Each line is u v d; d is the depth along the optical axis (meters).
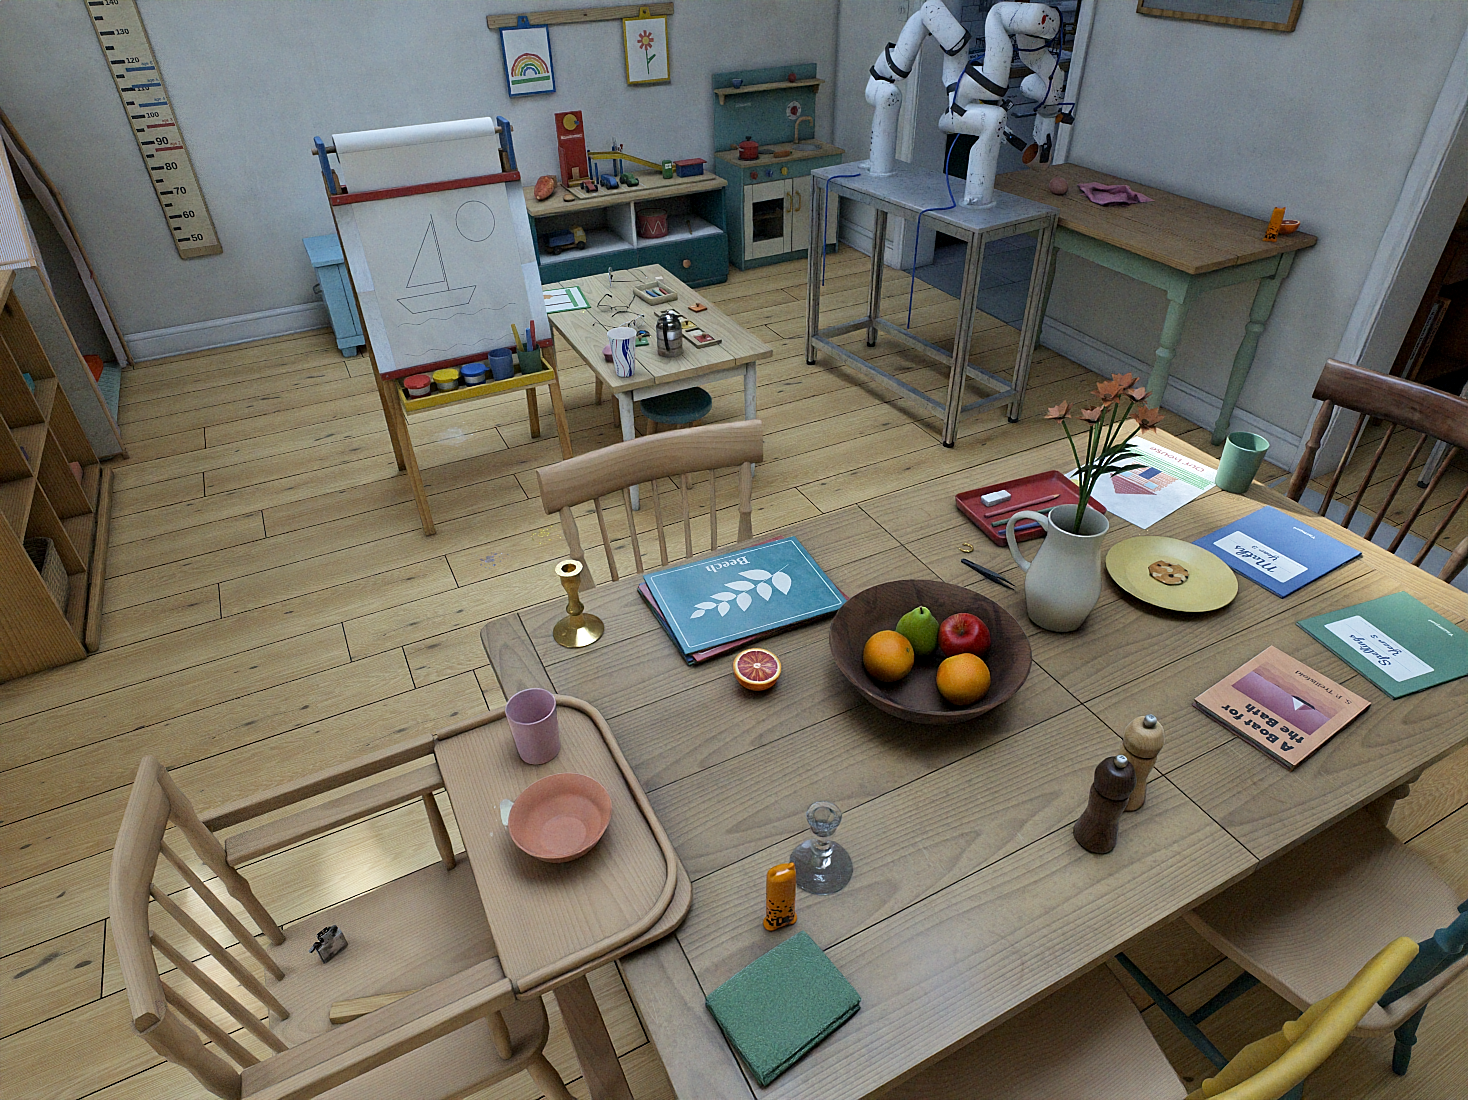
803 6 4.733
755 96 4.820
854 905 1.081
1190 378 3.526
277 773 2.212
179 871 1.041
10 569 2.343
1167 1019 1.702
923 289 4.737
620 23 4.373
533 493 3.211
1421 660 1.391
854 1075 0.927
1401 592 1.522
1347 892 1.419
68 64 3.540
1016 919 1.063
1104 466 1.305
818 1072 0.930
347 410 3.746
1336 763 1.240
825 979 0.988
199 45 3.692
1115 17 3.376
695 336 3.027
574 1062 1.658
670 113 4.707
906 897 1.088
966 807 1.192
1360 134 2.749
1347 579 1.561
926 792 1.213
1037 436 3.477
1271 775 1.226
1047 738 1.285
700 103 4.751
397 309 2.708
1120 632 1.462
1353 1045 1.659
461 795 1.186
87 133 3.675
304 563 2.900
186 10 3.617
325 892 1.947
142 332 4.126
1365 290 2.841
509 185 2.724
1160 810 1.183
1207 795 1.201
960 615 1.350
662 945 1.044
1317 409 3.086
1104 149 3.582
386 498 3.200
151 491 3.264
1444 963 1.151
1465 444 1.774
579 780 1.147
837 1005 0.965
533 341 2.864
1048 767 1.243
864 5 4.630
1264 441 1.751
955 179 3.411
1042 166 3.369
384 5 3.906
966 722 1.312
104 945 1.860
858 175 3.451
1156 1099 1.178
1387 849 1.472
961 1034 0.958
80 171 3.728
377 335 2.709
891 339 4.231
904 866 1.122
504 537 2.998
